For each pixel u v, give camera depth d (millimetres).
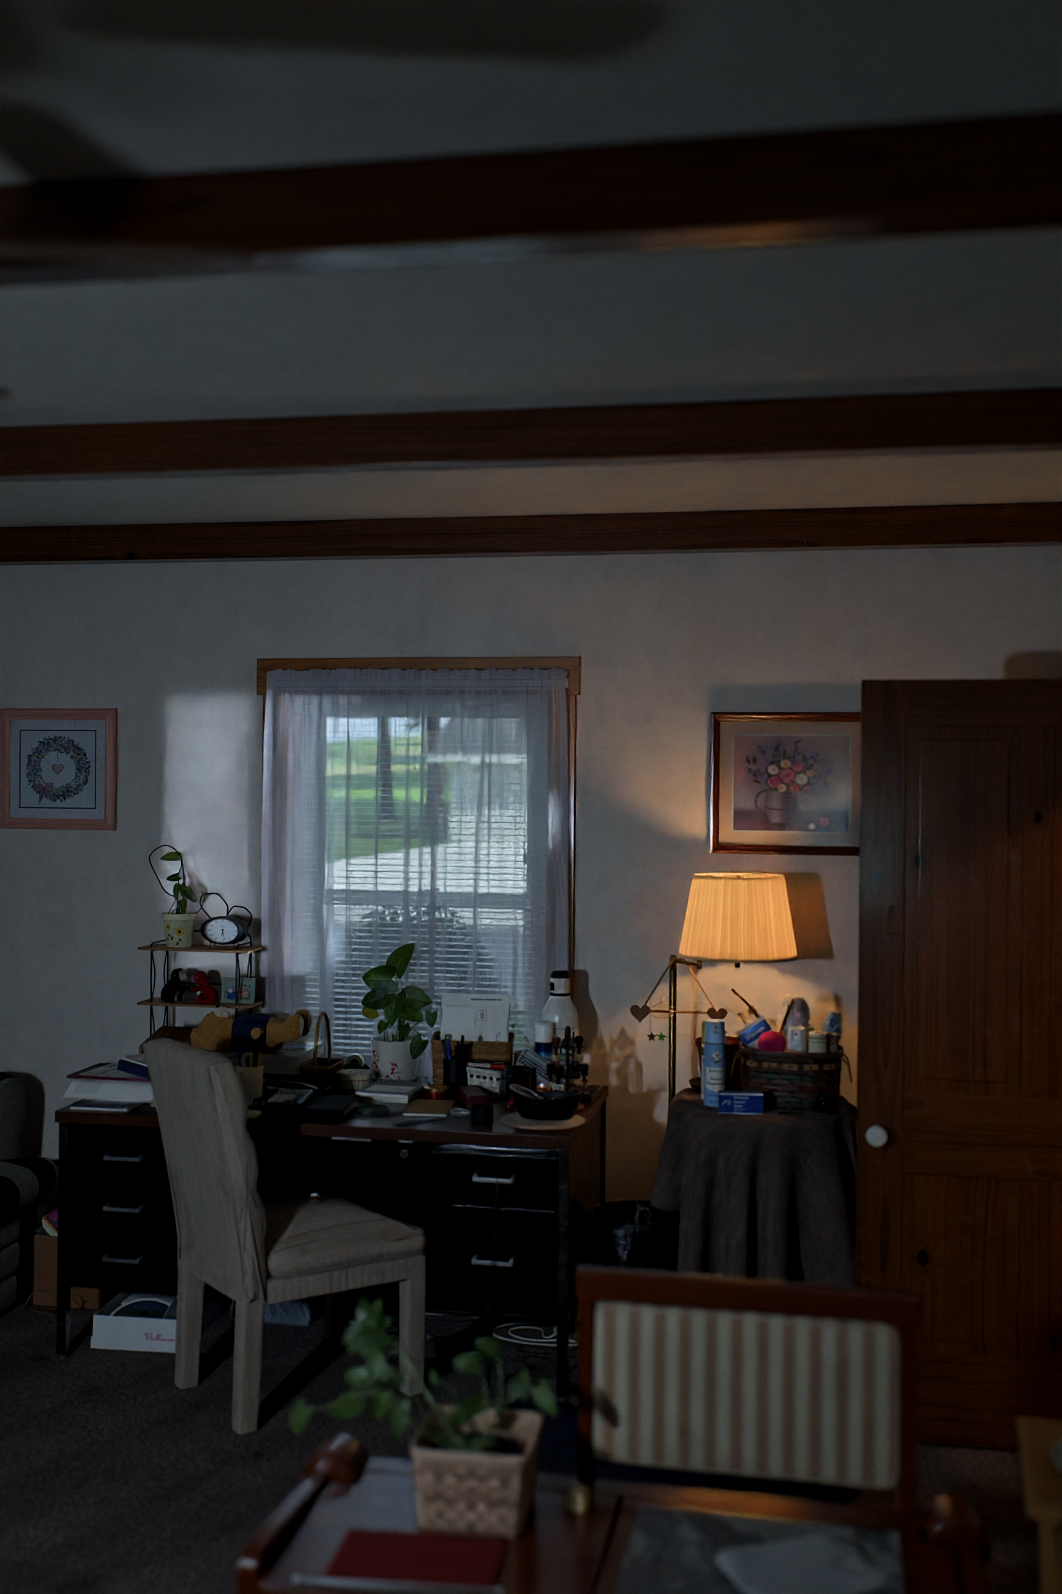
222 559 5305
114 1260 4573
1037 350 3106
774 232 2106
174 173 2232
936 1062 4079
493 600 5187
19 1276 5061
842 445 3474
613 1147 5123
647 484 4528
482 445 3631
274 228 2204
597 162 2115
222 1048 5019
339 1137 4581
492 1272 4352
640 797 5098
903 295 2762
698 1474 3896
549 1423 4191
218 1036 5005
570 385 3404
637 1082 5106
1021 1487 3862
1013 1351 4051
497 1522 2629
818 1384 2735
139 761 5433
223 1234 4175
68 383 3436
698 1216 4478
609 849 5119
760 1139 4432
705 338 3036
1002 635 4876
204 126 2076
